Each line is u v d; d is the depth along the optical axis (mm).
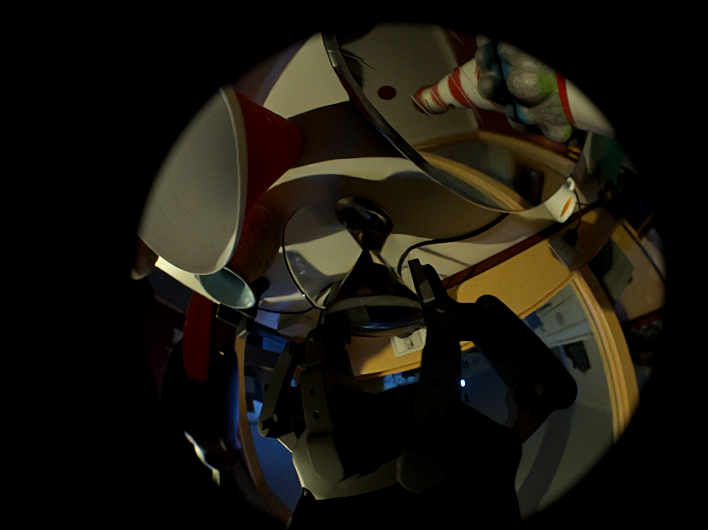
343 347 75
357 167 100
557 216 126
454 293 279
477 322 54
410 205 149
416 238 192
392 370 300
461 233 201
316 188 104
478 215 177
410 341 262
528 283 218
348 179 108
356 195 124
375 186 121
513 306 218
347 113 53
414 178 122
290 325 256
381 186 123
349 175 105
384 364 270
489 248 247
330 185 107
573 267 168
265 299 197
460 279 300
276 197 91
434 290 73
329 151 79
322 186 104
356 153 88
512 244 253
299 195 102
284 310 240
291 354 56
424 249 212
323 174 95
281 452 909
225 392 118
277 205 98
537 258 224
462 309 60
